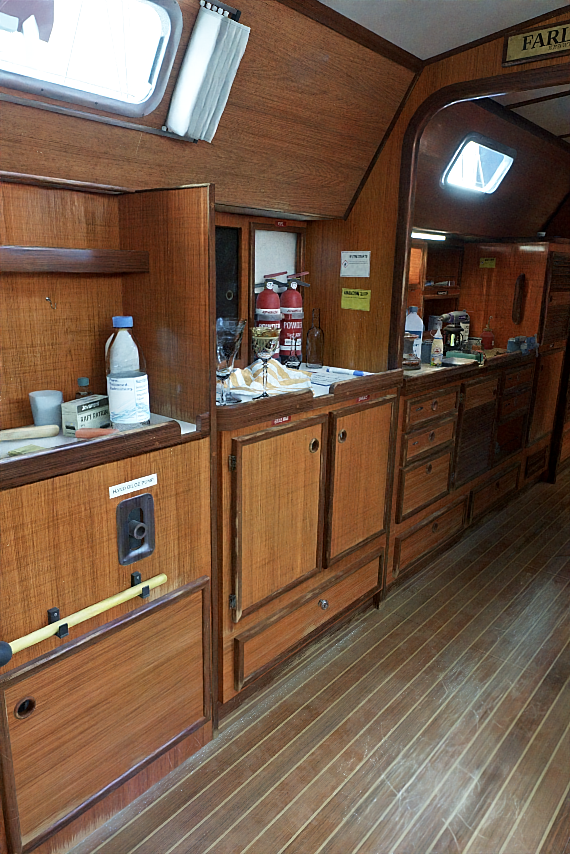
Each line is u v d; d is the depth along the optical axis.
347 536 1.982
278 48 1.443
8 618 1.116
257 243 2.066
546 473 3.737
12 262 1.214
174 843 1.356
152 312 1.491
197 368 1.422
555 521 3.160
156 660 1.413
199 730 1.603
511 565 2.676
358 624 2.206
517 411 3.027
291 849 1.348
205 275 1.347
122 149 1.350
